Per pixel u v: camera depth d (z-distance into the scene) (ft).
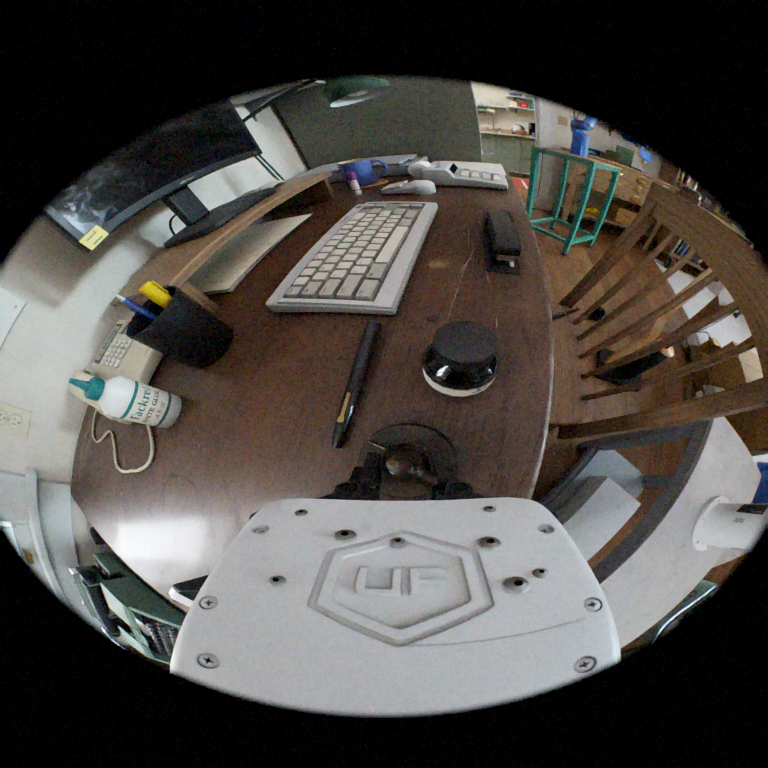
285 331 0.838
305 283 0.799
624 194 2.193
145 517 0.663
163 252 0.957
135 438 0.814
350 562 0.167
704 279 0.431
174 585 0.350
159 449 0.763
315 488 0.617
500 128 3.654
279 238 1.118
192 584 0.392
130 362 0.863
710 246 0.294
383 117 0.948
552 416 1.429
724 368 1.875
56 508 0.664
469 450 0.590
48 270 0.460
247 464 0.675
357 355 0.689
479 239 0.883
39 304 0.520
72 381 0.400
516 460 0.558
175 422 0.791
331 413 0.689
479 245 0.865
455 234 0.920
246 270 1.045
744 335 2.107
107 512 0.707
